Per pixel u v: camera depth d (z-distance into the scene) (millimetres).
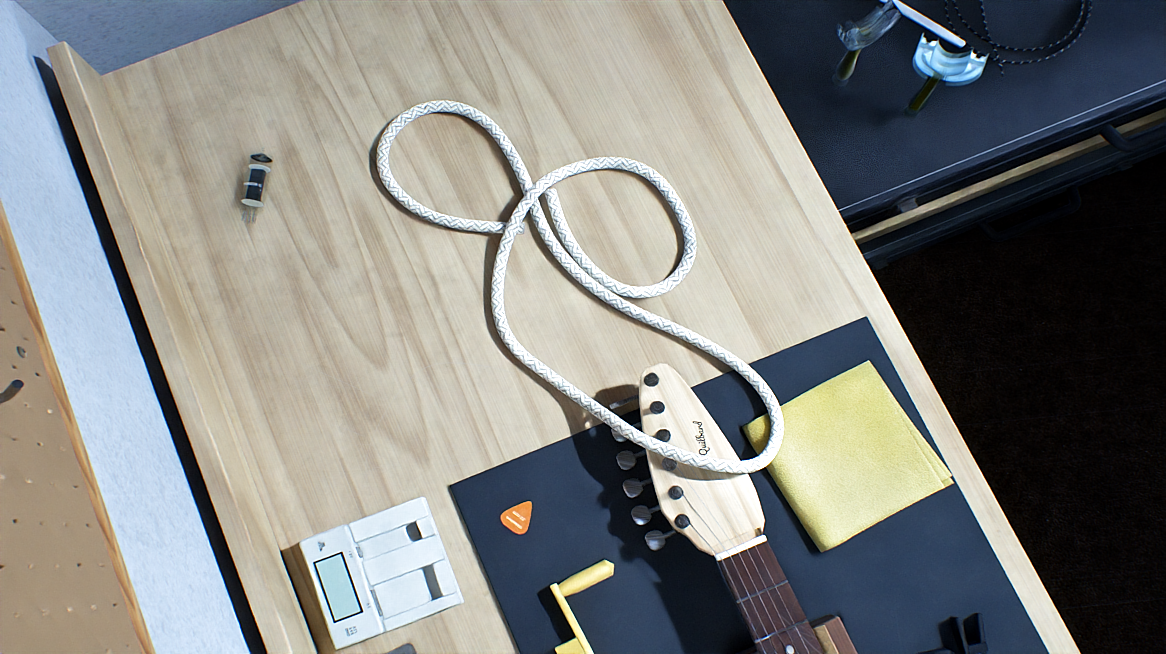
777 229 957
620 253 956
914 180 1312
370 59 1009
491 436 920
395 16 1019
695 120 985
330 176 982
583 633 876
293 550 902
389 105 997
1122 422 1800
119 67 1134
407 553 883
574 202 969
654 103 990
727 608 877
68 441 623
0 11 924
